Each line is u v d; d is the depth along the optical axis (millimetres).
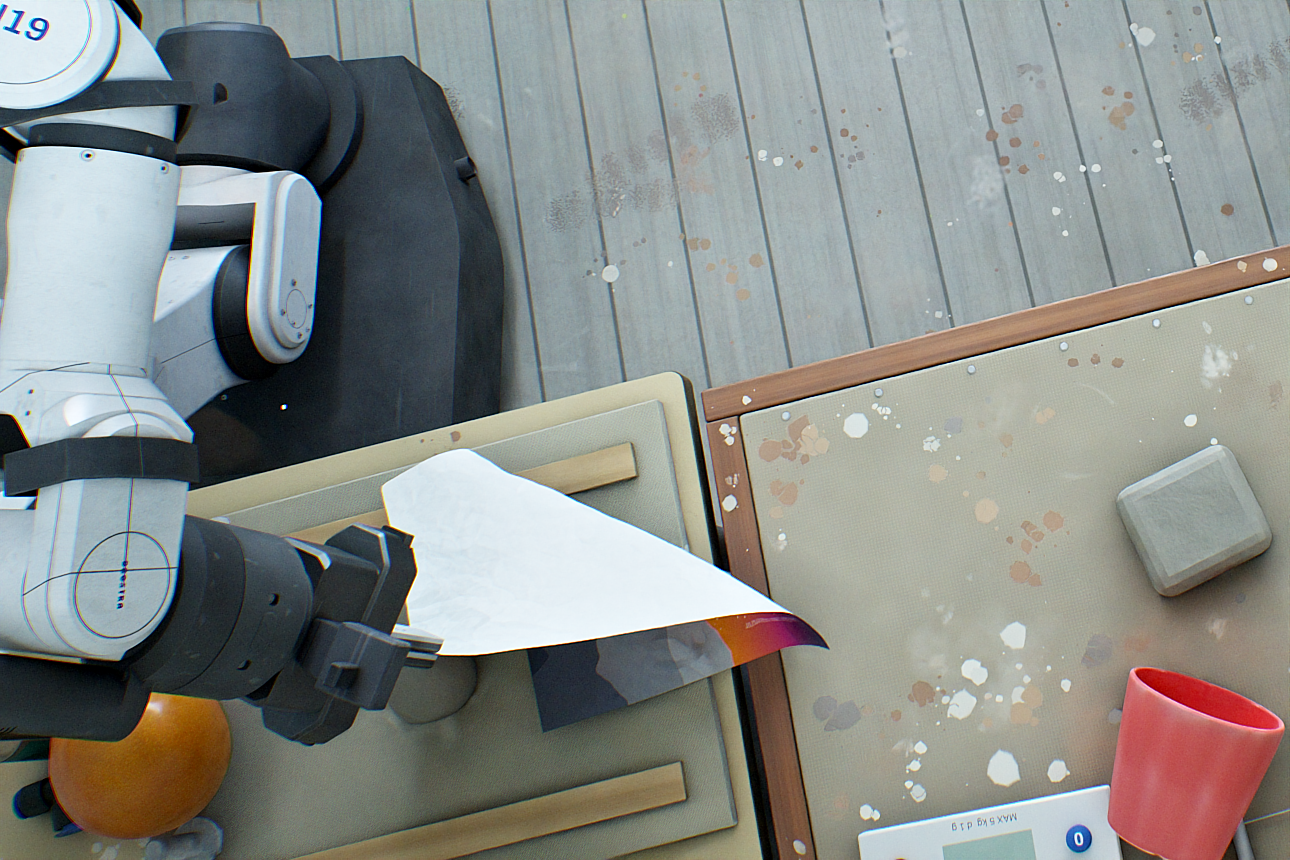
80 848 1152
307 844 1129
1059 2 2092
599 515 1147
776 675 1155
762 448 1202
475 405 1875
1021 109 2052
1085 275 1985
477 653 1011
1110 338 1208
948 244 2008
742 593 1112
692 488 1197
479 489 1146
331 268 1871
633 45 2115
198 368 1641
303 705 906
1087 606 1153
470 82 2115
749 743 1156
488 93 2109
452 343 1835
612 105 2092
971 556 1169
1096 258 1990
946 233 2012
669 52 2109
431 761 1140
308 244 1778
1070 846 1080
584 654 1147
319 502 1199
